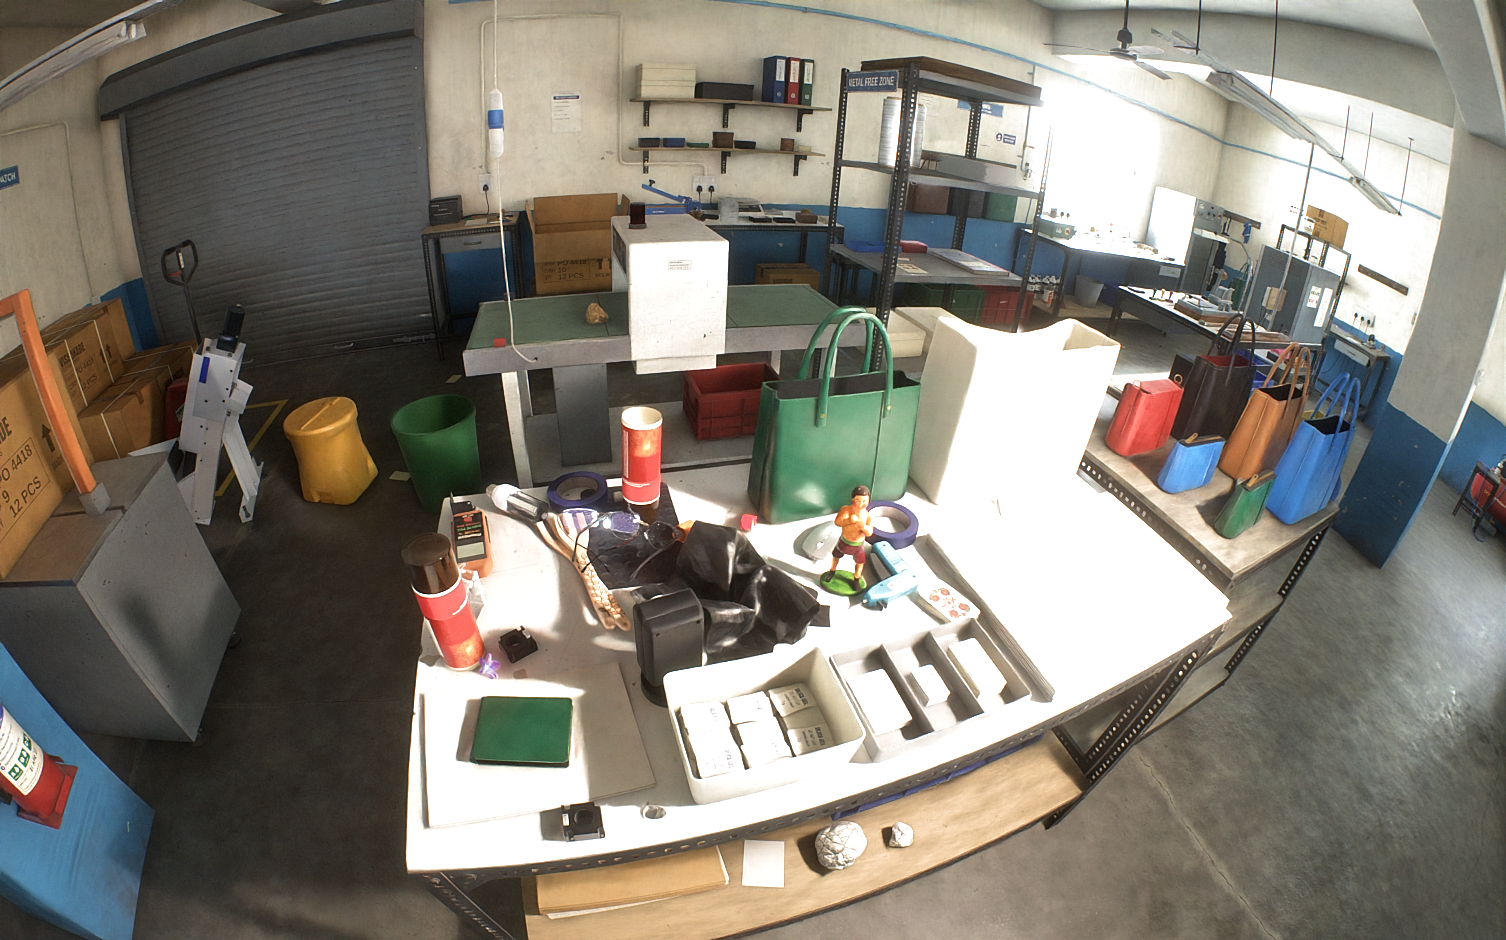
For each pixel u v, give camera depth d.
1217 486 1.132
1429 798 0.858
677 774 0.626
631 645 0.794
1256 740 1.363
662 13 3.369
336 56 2.843
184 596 1.281
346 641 1.701
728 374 2.704
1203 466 1.083
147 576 1.113
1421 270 2.954
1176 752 1.396
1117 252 4.666
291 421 2.177
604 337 2.003
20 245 1.714
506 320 2.140
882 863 1.040
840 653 0.755
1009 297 4.861
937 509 1.100
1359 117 2.819
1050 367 0.979
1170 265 5.060
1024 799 1.147
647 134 3.817
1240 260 5.307
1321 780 1.145
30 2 0.925
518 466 2.135
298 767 1.267
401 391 3.325
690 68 3.394
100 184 2.454
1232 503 0.933
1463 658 1.328
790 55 3.743
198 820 1.015
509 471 2.644
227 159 2.887
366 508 2.329
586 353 1.992
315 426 2.148
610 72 3.510
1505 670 1.118
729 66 3.691
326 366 3.652
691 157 3.989
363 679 1.582
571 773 0.609
